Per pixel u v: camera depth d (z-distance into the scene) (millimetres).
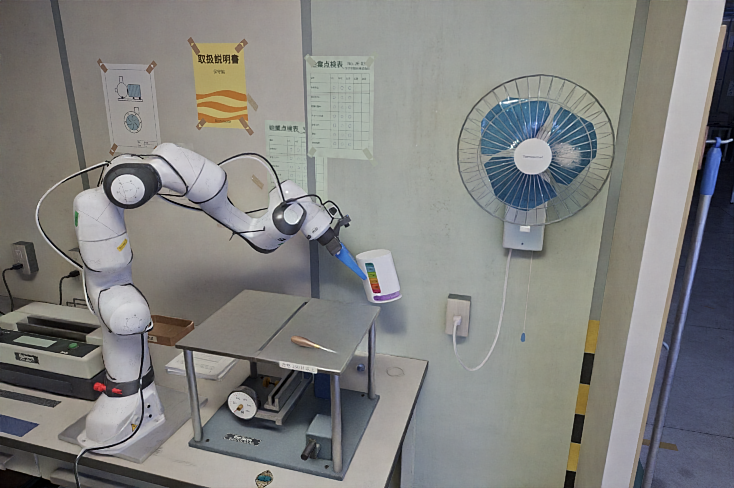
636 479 2237
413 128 1522
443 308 1669
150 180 1187
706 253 5249
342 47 1509
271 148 1669
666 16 1094
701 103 991
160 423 1399
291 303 1461
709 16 947
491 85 1425
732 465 2454
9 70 1872
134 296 1273
